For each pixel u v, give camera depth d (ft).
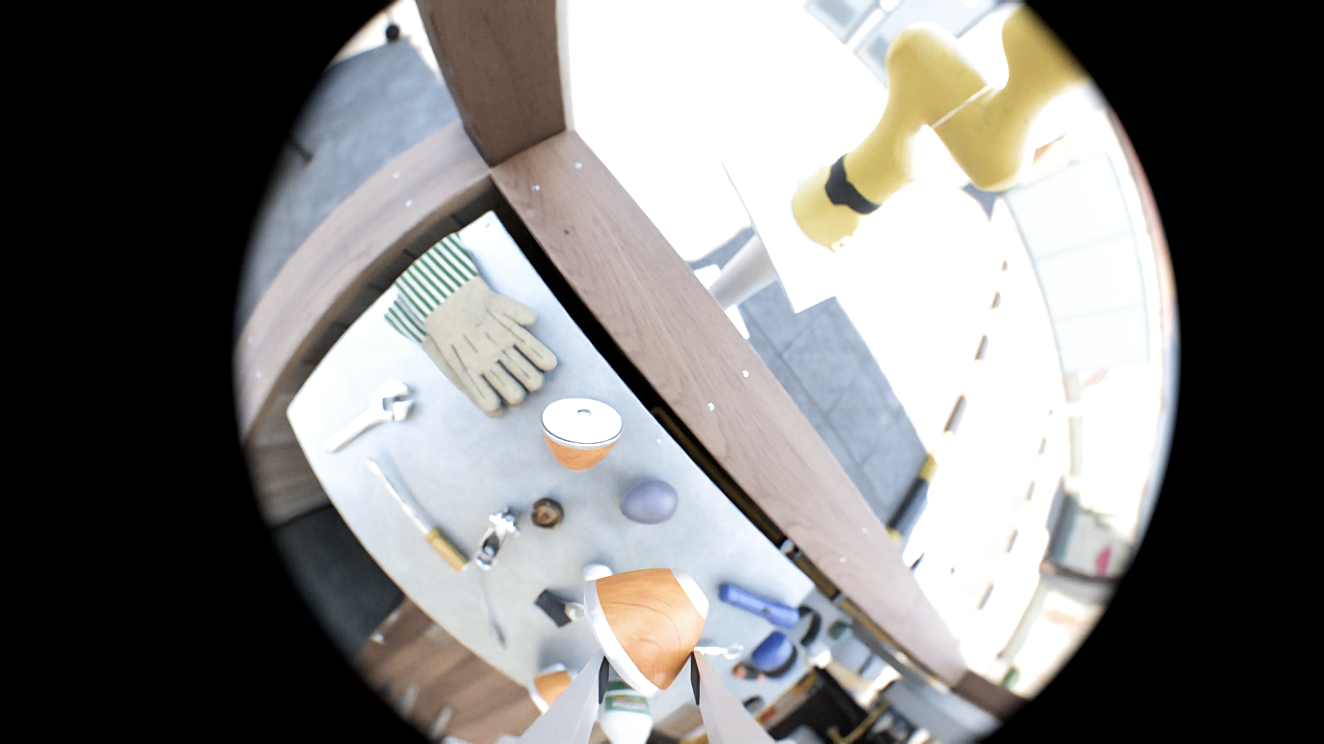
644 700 0.942
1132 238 5.573
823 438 5.405
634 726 0.755
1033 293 12.151
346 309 0.912
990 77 5.155
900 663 2.797
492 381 0.987
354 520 0.734
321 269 0.728
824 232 1.662
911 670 2.573
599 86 4.631
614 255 1.232
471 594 0.901
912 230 7.304
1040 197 9.751
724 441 1.310
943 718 1.473
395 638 2.284
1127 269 6.578
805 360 5.435
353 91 2.554
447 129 0.989
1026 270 12.048
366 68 2.598
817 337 5.592
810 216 1.627
